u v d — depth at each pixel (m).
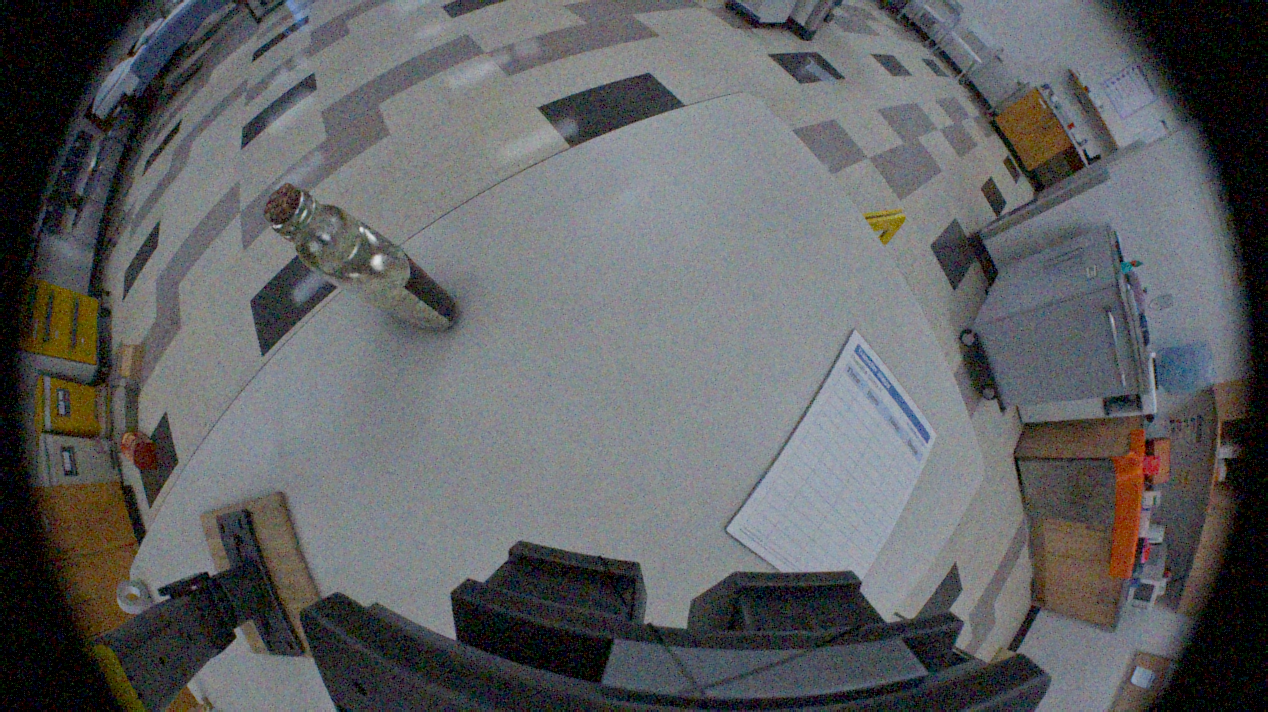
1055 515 1.070
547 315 0.312
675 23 1.387
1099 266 0.549
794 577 0.053
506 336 0.304
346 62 1.068
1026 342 0.944
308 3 1.088
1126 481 0.558
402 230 1.017
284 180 0.949
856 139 1.437
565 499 0.292
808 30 1.474
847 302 0.366
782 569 0.307
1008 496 1.322
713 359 0.329
